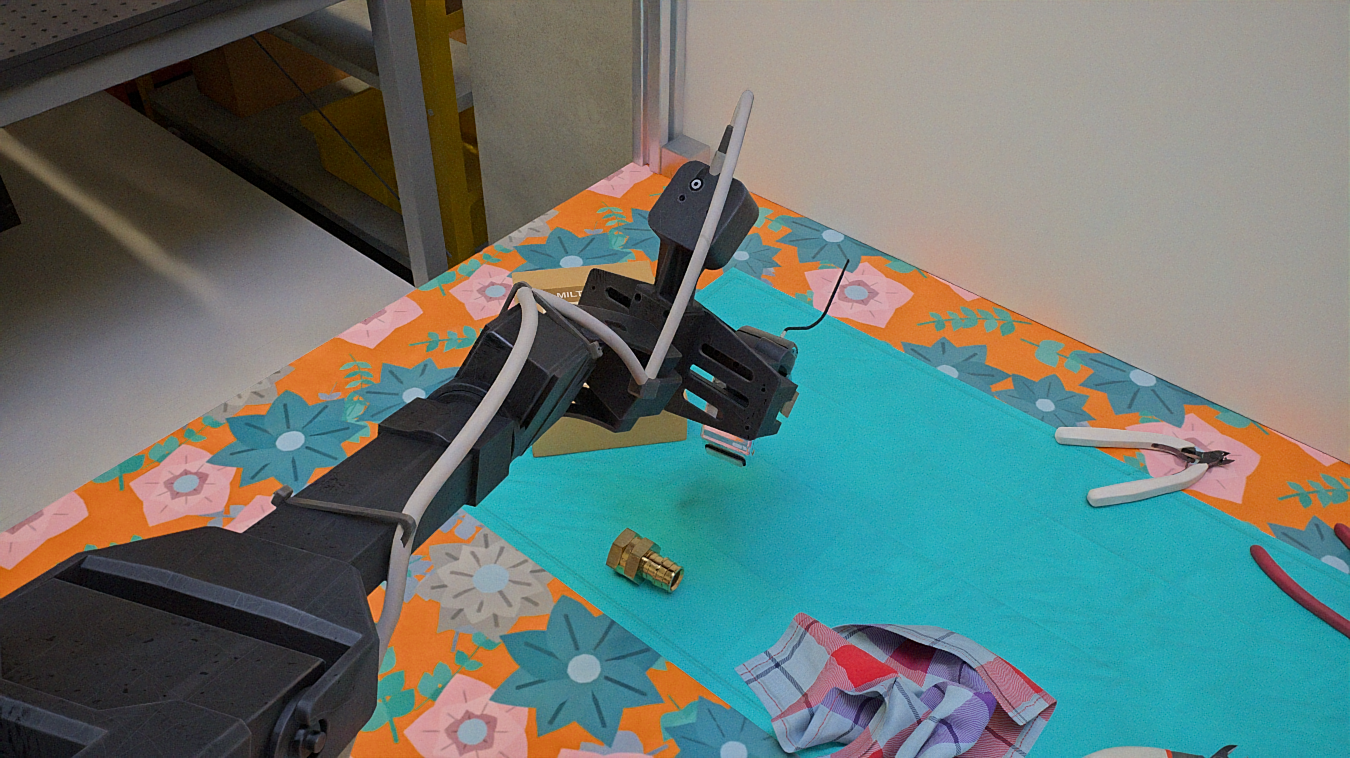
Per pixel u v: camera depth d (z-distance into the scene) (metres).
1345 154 0.790
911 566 0.819
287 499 0.392
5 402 1.764
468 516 0.848
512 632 0.771
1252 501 0.874
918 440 0.917
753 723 0.723
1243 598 0.803
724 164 0.583
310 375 0.963
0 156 2.307
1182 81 0.838
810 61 1.053
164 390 1.792
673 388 0.614
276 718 0.287
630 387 0.582
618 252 1.106
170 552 0.344
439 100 1.905
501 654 0.758
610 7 1.516
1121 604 0.797
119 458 1.679
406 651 0.758
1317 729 0.726
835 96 1.055
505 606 0.787
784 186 1.156
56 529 0.832
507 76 1.743
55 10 1.349
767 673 0.748
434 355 0.986
